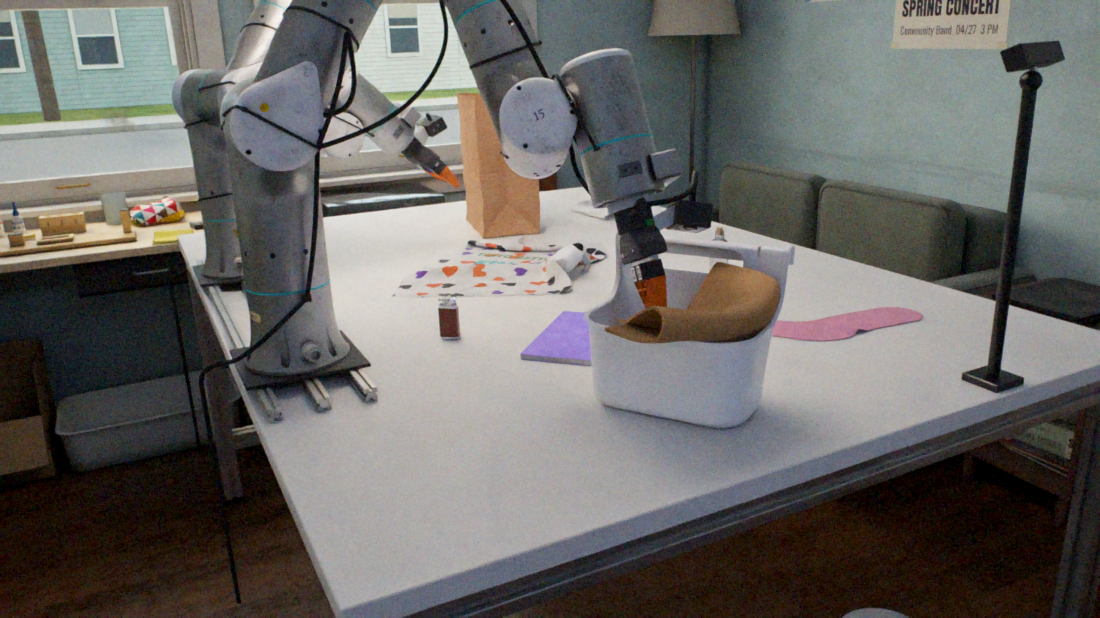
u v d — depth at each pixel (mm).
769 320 1108
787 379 1267
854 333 1437
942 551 2237
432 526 910
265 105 1106
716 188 4126
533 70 1189
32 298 3004
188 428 2893
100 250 2568
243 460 2834
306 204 1235
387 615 804
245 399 1287
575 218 2418
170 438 2875
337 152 1864
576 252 1787
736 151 3943
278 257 1230
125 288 2633
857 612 1591
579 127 1103
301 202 1228
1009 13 2628
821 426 1114
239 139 1106
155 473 2762
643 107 1107
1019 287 2499
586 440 1094
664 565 2215
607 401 1173
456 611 865
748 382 1091
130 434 2809
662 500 949
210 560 2286
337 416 1184
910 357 1337
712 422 1100
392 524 916
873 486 2566
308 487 997
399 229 2341
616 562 940
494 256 2016
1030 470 2374
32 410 2949
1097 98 2429
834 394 1210
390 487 992
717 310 1130
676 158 1089
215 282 1771
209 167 1746
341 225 2414
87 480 2727
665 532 961
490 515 928
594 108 1082
